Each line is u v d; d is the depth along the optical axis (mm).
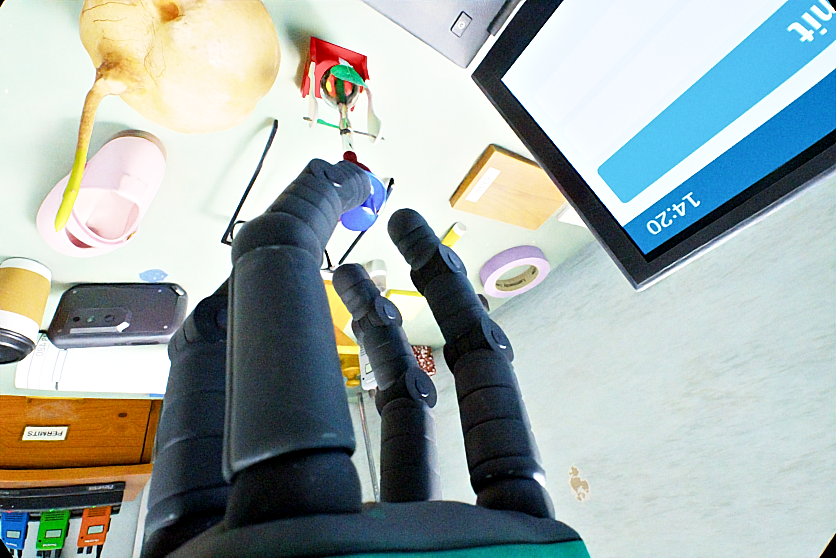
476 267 596
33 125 286
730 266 483
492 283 599
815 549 360
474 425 99
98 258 415
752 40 181
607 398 571
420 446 118
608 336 591
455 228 490
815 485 378
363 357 671
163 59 190
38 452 801
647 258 224
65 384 492
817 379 396
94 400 916
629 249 231
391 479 111
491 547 55
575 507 572
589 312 625
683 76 203
